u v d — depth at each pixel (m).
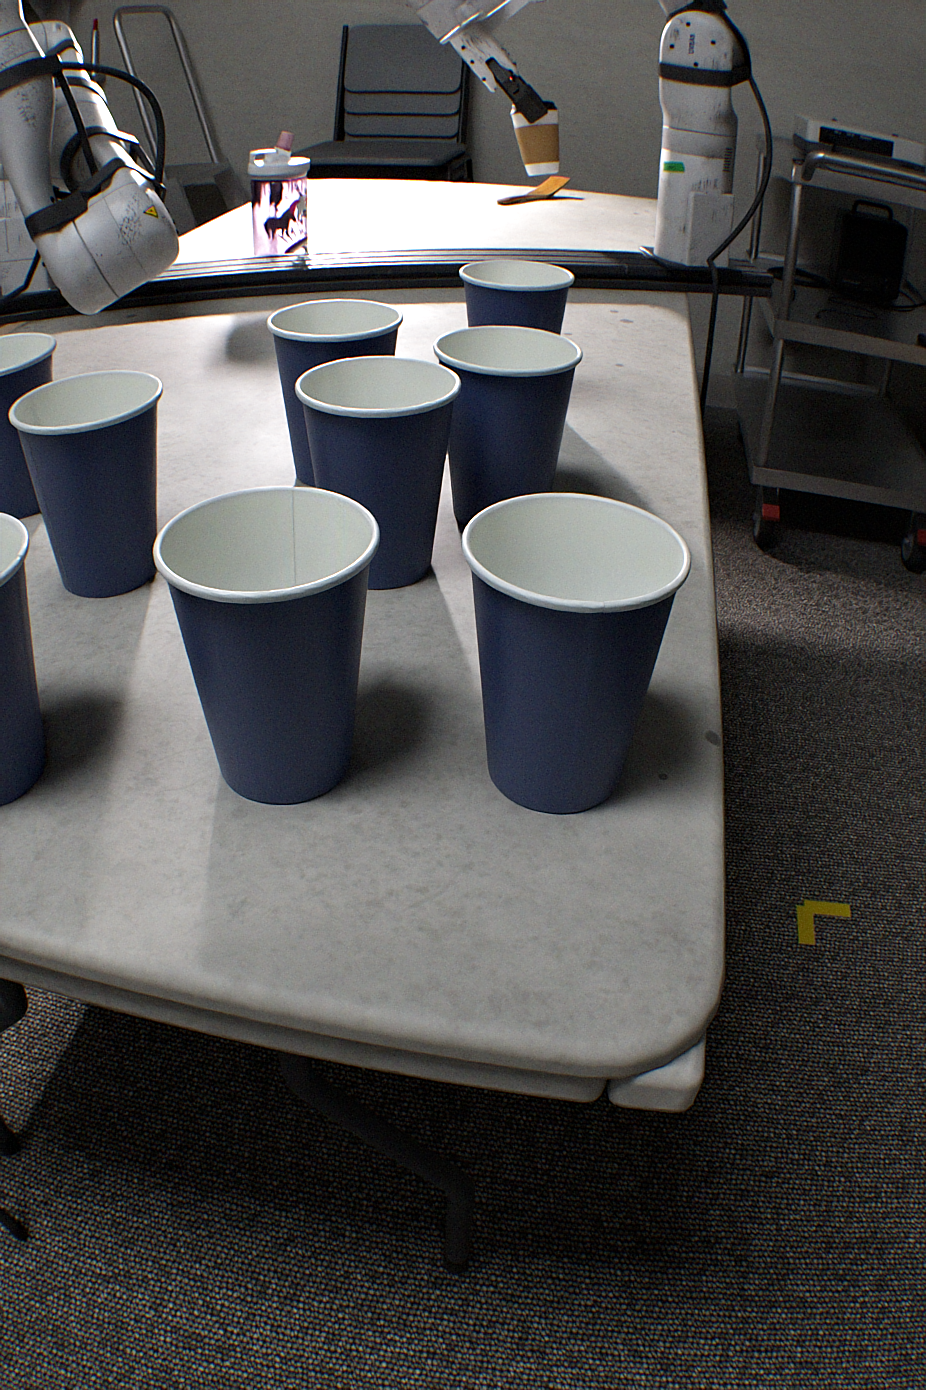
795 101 2.313
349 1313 0.899
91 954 0.372
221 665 0.391
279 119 2.608
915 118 2.249
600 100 2.432
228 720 0.412
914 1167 1.018
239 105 2.594
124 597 0.574
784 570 2.118
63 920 0.382
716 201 1.098
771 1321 0.879
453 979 0.369
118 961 0.370
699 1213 0.996
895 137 1.892
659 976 0.370
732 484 2.454
